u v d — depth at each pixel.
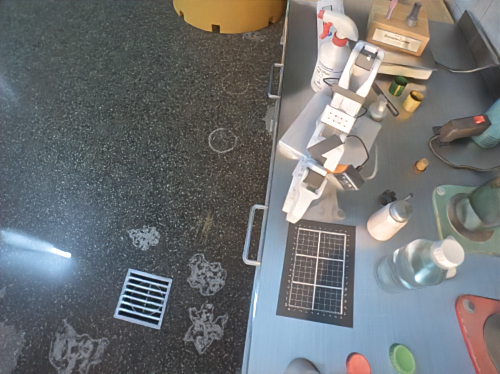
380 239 0.523
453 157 0.651
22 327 1.022
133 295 1.175
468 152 0.658
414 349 0.412
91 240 1.264
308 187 0.611
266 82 1.965
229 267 1.225
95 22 2.345
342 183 0.523
